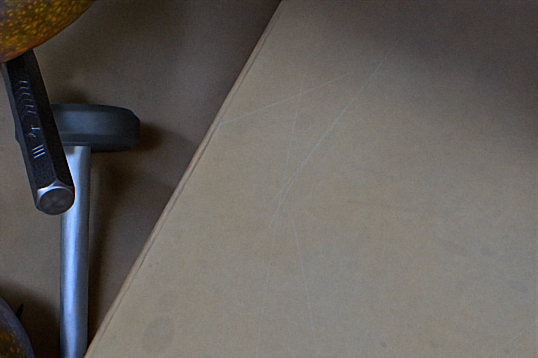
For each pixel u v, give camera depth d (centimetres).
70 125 40.8
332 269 30.9
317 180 31.7
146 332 31.8
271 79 32.9
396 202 31.0
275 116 32.5
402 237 30.7
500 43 31.4
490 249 30.0
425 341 29.8
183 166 45.3
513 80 31.1
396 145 31.4
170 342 31.5
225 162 32.6
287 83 32.7
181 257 32.1
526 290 29.5
